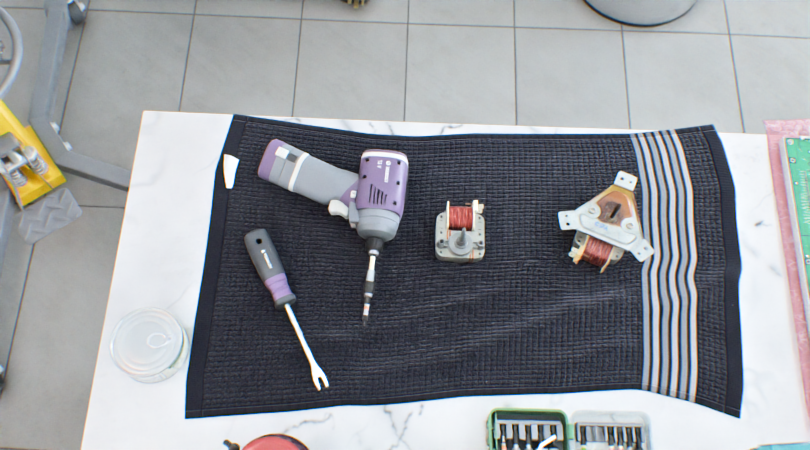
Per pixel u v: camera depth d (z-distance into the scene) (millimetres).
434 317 1020
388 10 2341
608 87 2246
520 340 1007
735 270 1047
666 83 2253
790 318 1032
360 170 1049
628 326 1021
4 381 1896
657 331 1019
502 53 2287
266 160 1059
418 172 1104
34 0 2339
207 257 1050
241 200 1084
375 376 988
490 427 953
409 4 2351
